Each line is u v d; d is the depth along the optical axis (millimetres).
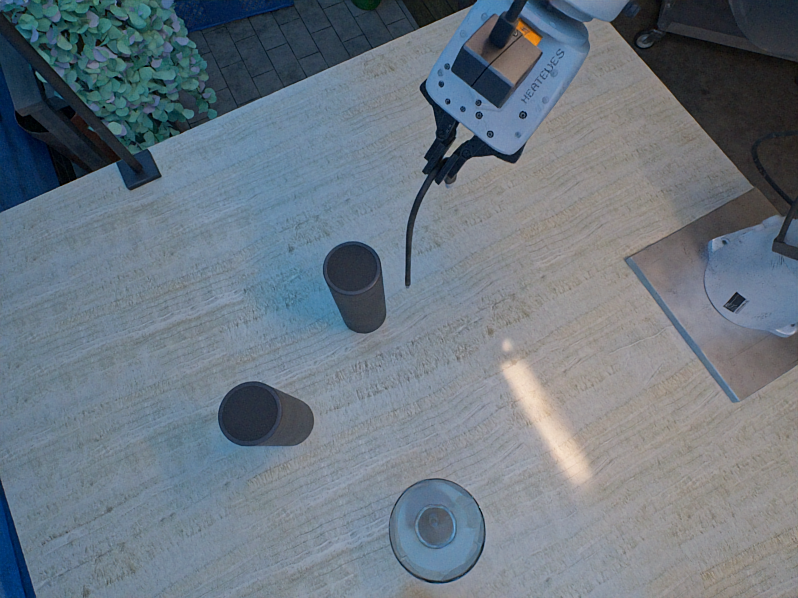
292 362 751
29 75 1073
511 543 677
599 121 884
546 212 829
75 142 1207
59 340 761
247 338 763
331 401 734
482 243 812
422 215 827
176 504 691
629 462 709
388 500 693
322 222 823
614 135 875
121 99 1019
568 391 739
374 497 694
